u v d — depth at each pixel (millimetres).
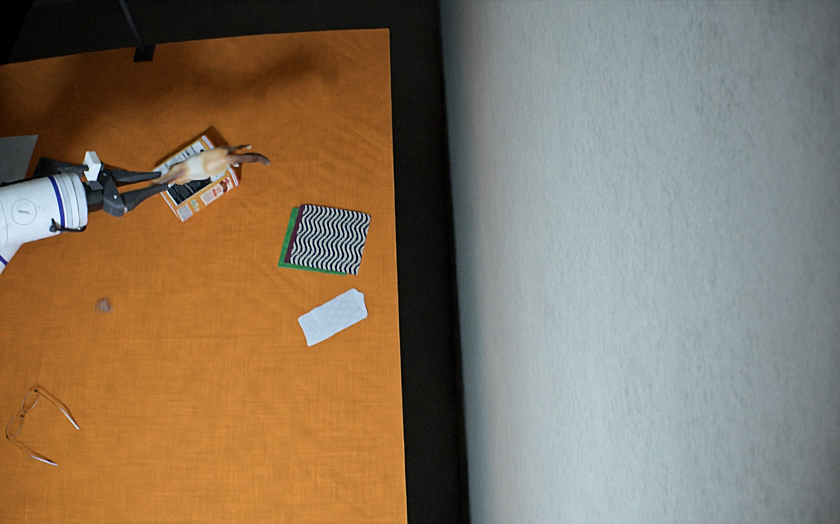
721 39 315
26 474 1323
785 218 267
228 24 2968
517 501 987
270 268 1559
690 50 355
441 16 2605
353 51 1860
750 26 283
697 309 363
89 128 1736
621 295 501
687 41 358
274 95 1785
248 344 1477
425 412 2209
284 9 3012
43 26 2993
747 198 301
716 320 338
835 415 228
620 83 484
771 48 267
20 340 1461
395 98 2777
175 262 1561
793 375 260
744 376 306
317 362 1463
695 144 358
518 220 960
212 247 1580
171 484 1335
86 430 1376
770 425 278
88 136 1724
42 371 1430
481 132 1380
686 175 373
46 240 1580
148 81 1809
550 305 757
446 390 2243
